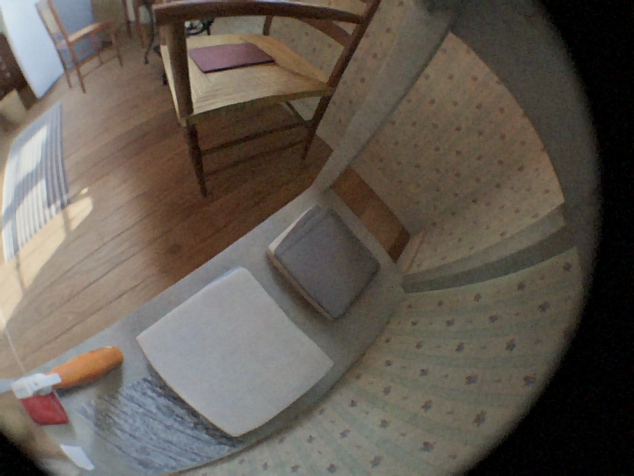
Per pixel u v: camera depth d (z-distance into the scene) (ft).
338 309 1.137
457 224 1.582
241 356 0.870
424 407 0.364
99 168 2.376
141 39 4.128
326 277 1.236
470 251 1.086
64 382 0.333
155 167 2.505
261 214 2.393
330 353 1.085
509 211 0.767
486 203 1.201
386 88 0.759
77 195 2.124
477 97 0.935
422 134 1.754
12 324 0.894
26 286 1.311
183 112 1.191
